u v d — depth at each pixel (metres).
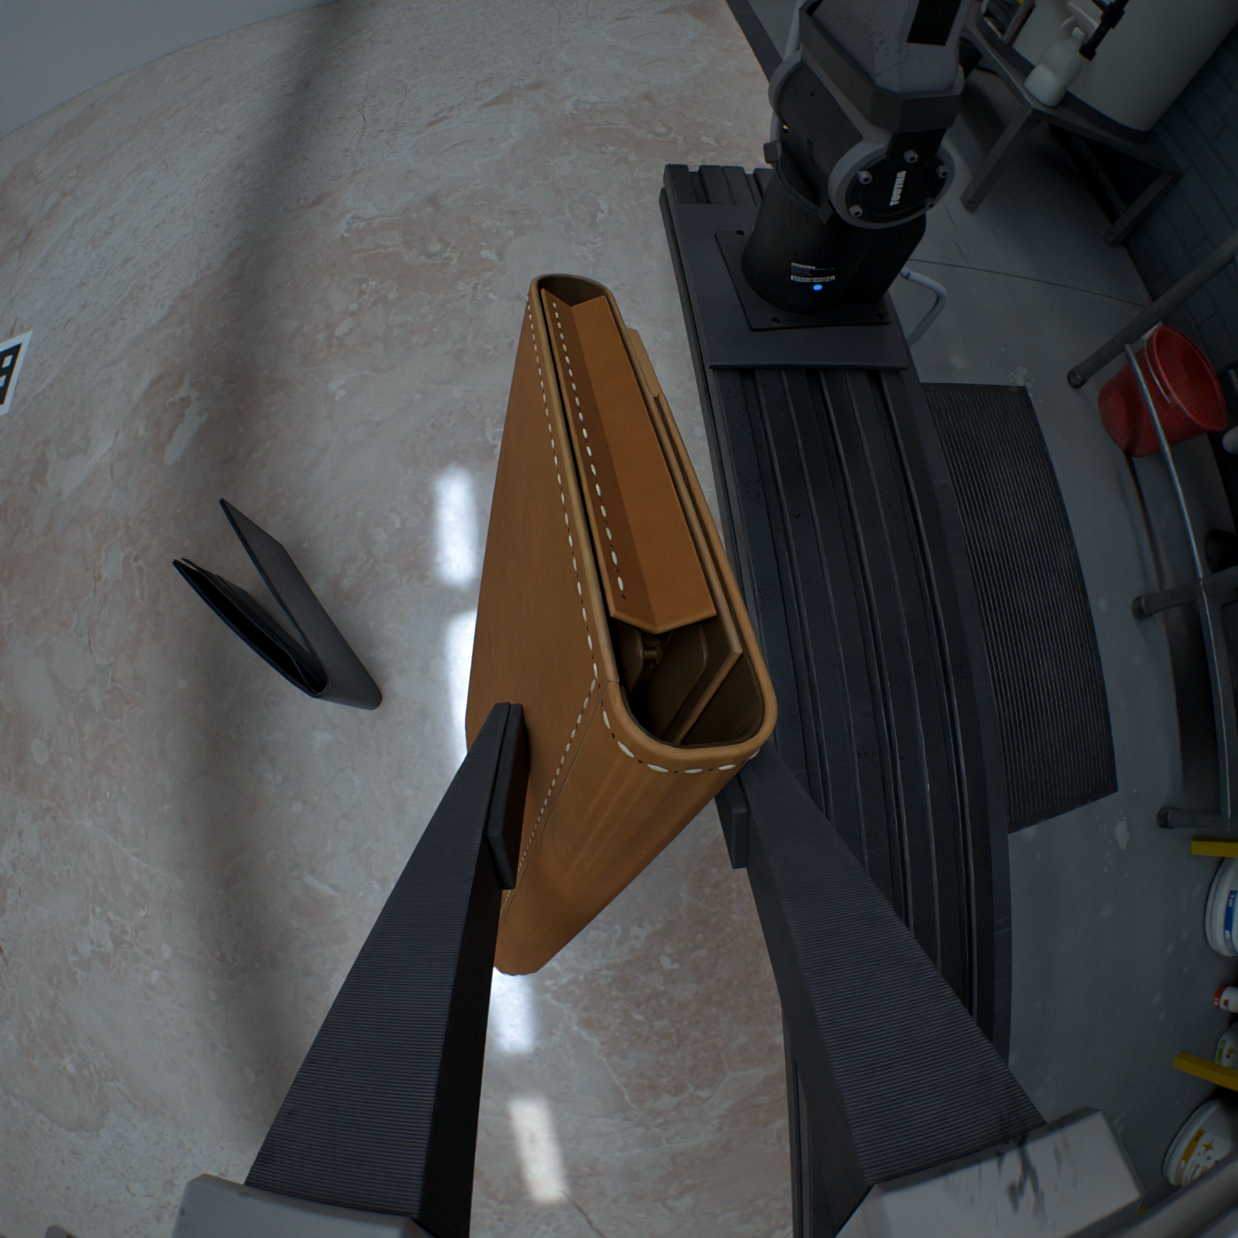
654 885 0.338
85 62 0.403
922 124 0.199
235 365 0.379
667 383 0.397
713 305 0.359
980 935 0.305
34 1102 0.252
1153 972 1.021
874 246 0.308
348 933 0.318
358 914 0.321
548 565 0.092
